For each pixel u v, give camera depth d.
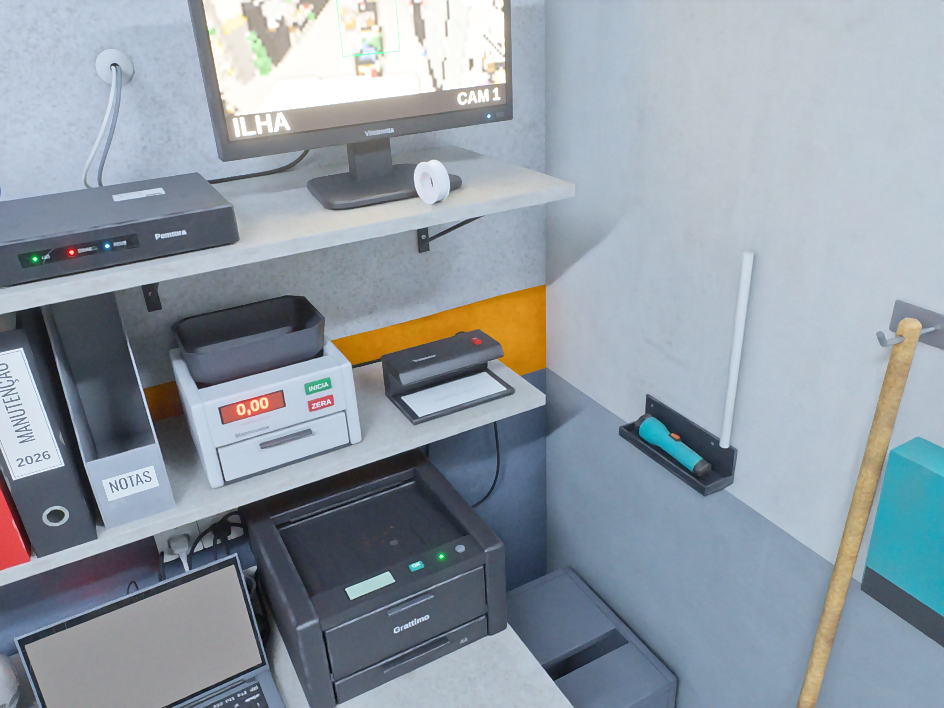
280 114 0.973
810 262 0.987
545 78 1.408
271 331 1.253
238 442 1.094
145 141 1.128
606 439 1.541
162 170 1.155
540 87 1.412
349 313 1.402
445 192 0.996
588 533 1.711
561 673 1.913
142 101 1.106
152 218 0.833
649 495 1.455
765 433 1.138
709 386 1.223
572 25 1.298
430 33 1.026
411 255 1.418
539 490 1.833
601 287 1.420
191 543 1.376
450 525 1.315
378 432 1.228
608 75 1.248
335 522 1.367
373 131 1.041
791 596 1.178
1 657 1.169
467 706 1.190
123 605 1.131
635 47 1.174
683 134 1.131
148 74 1.097
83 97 1.069
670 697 1.500
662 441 1.296
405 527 1.325
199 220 0.857
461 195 1.044
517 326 1.605
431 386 1.330
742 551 1.254
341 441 1.173
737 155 1.049
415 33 1.016
